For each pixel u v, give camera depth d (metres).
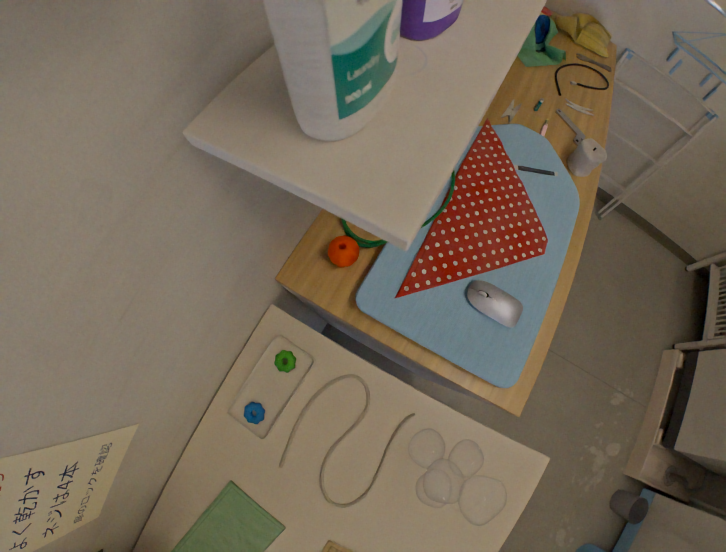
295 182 0.190
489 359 0.488
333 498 0.497
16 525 0.159
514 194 0.566
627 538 0.989
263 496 0.496
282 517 0.485
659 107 0.903
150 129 0.188
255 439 0.525
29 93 0.096
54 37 0.091
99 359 0.240
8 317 0.136
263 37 0.229
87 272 0.193
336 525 0.482
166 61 0.165
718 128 0.768
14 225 0.122
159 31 0.146
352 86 0.154
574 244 0.575
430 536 0.474
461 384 0.506
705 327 1.154
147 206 0.224
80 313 0.200
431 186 0.188
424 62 0.222
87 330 0.214
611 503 1.101
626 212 1.507
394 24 0.145
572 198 0.571
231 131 0.203
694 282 1.426
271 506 0.490
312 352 0.570
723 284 1.175
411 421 0.536
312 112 0.168
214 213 0.315
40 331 0.166
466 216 0.553
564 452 1.207
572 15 0.753
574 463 1.190
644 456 1.091
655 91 0.861
